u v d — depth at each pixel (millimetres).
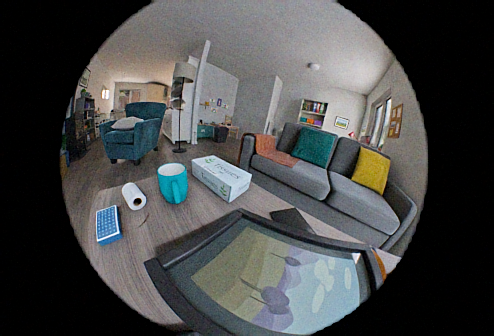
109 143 790
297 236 169
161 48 1467
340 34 555
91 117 1006
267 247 151
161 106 1357
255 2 499
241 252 138
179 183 228
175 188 196
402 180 387
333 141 876
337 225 547
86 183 408
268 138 1070
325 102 2299
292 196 761
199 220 221
